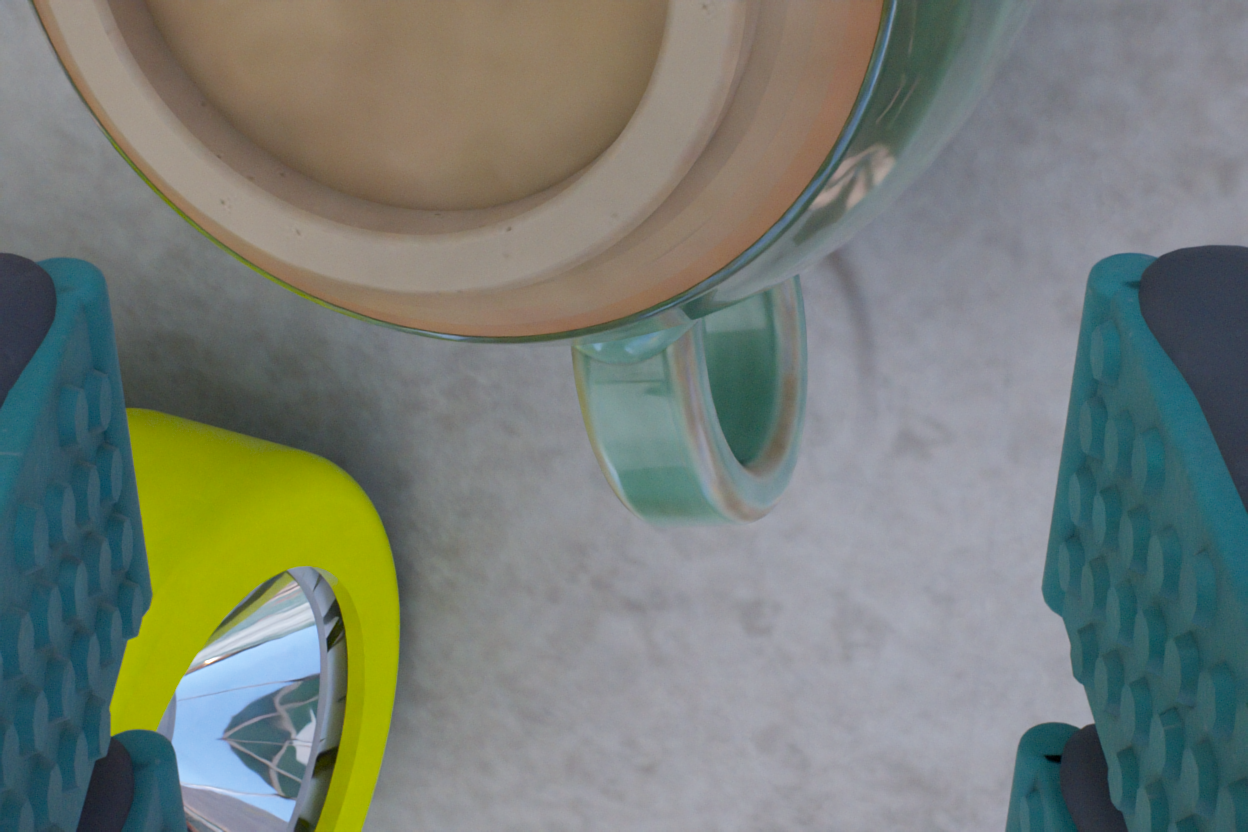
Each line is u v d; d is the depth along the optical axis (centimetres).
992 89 19.9
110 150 23.1
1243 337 9.8
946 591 22.5
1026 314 20.8
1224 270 10.3
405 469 23.8
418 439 23.6
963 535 22.1
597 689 24.4
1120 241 20.2
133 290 23.8
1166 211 20.0
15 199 23.7
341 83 14.5
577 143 14.2
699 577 23.3
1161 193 19.9
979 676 22.8
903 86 14.1
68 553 10.1
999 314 20.9
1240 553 8.9
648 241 14.4
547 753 25.0
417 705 25.3
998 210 20.4
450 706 25.1
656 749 24.5
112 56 14.4
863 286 21.2
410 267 14.5
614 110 14.0
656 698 24.2
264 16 14.5
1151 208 20.0
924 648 22.9
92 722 10.4
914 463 21.9
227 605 20.4
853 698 23.4
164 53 14.7
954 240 20.7
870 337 21.4
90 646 10.2
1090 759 12.0
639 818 25.0
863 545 22.5
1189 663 9.2
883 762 23.7
